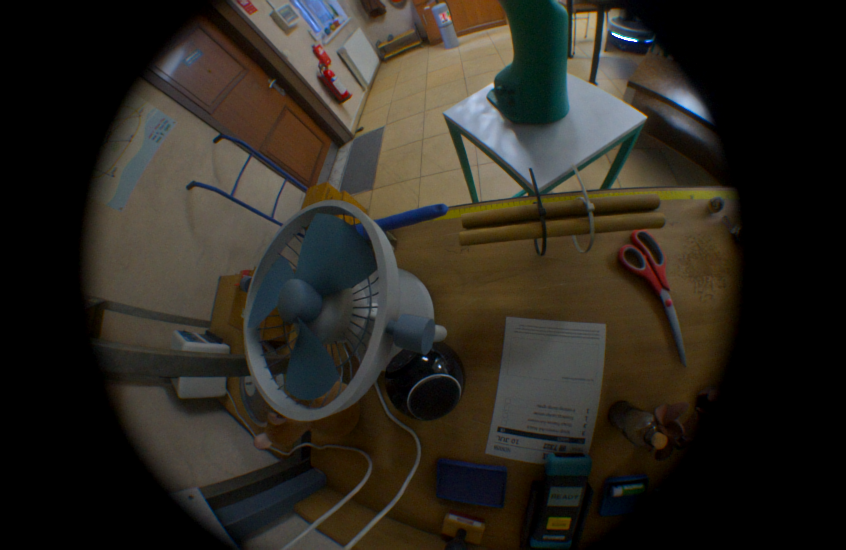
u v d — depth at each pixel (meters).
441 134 1.655
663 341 0.182
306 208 0.243
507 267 0.314
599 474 0.164
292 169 1.699
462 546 0.153
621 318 0.221
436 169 1.549
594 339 0.230
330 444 0.342
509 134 0.406
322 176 2.055
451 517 0.205
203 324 0.703
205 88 0.887
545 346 0.257
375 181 1.799
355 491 0.209
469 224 0.272
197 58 0.758
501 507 0.193
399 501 0.257
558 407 0.224
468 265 0.342
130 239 0.556
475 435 0.257
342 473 0.312
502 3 0.197
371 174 1.857
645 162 0.883
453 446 0.262
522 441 0.227
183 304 0.797
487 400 0.267
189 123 0.758
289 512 0.236
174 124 0.679
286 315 0.190
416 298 0.339
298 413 0.159
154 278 0.666
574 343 0.241
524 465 0.214
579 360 0.232
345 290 0.222
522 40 0.246
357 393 0.148
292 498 0.241
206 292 0.923
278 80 1.418
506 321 0.291
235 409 0.497
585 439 0.192
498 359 0.280
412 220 0.331
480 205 0.365
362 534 0.140
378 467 0.292
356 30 2.014
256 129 1.335
